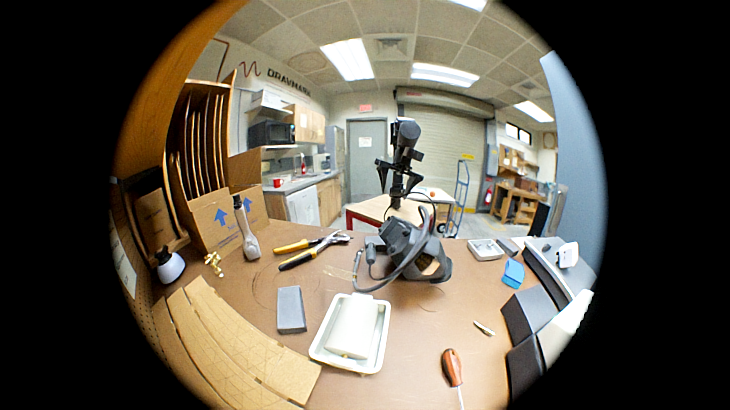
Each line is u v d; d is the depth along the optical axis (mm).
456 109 2090
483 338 111
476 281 248
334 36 821
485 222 2337
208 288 168
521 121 1571
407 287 278
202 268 244
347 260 377
